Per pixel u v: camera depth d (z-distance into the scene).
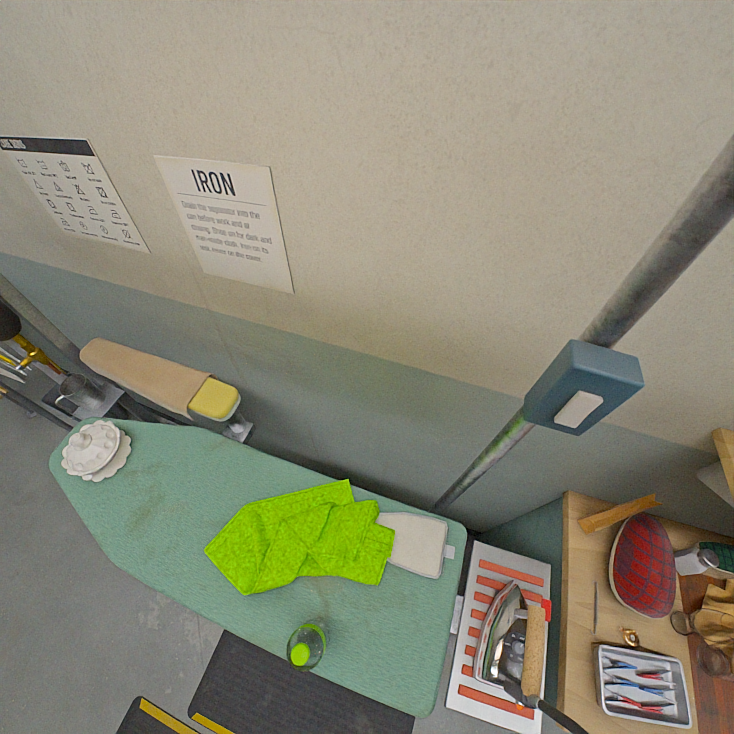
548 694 0.596
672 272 0.205
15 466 1.624
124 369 0.817
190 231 0.526
